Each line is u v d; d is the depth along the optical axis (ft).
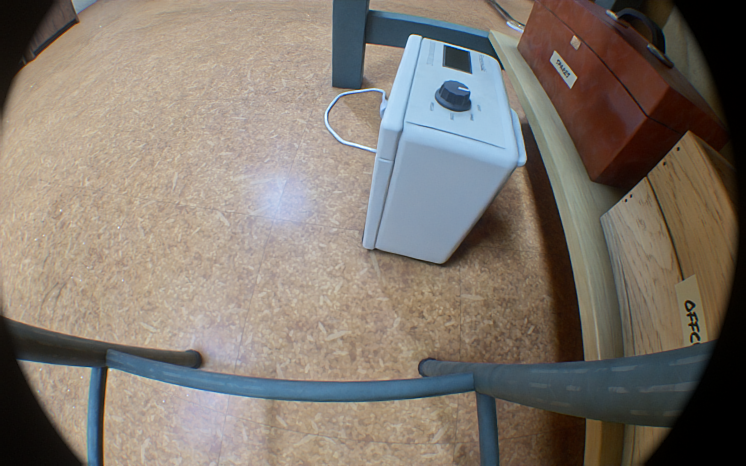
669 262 0.481
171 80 2.218
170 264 1.315
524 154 0.960
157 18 3.299
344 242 1.471
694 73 0.798
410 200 1.006
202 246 1.389
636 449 0.363
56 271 1.168
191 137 1.810
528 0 5.299
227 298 1.261
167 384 0.999
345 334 1.226
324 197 1.609
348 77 2.085
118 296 1.177
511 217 1.633
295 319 1.243
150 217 1.449
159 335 1.115
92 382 0.427
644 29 1.124
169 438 0.863
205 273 1.314
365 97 2.135
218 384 0.493
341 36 1.794
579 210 0.826
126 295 1.188
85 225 1.365
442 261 1.338
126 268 1.266
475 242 1.523
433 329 1.261
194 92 2.104
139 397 0.934
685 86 0.594
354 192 1.642
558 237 1.581
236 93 2.097
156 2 3.911
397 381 0.540
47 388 0.791
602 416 0.182
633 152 0.741
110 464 0.698
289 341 1.187
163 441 0.848
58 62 2.812
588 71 0.881
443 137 0.764
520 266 1.460
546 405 0.280
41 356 0.272
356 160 1.773
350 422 1.018
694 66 0.784
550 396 0.271
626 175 0.840
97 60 2.620
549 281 1.418
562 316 1.307
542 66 1.229
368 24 1.741
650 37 1.089
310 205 1.574
